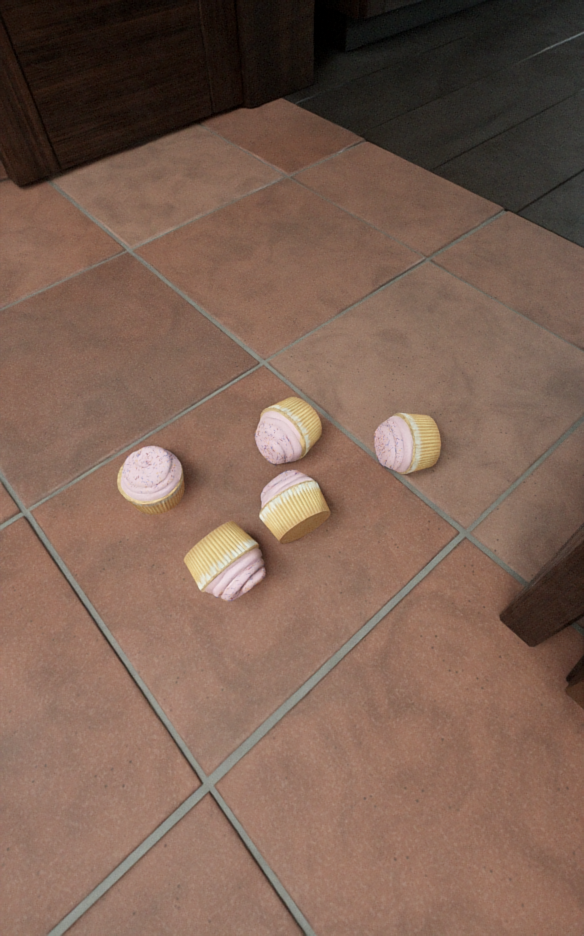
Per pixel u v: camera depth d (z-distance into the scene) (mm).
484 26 1239
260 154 893
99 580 461
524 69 1097
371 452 544
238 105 999
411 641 431
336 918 333
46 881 344
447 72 1087
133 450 540
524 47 1166
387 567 468
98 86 799
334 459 534
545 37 1200
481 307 668
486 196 816
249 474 524
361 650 427
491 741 390
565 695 408
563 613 355
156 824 361
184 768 380
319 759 383
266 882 344
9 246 741
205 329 645
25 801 369
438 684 413
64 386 592
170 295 682
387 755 385
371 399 581
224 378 598
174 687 411
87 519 495
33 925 332
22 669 419
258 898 339
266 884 344
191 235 758
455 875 346
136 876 346
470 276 704
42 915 334
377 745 388
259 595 453
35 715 400
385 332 642
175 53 845
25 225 771
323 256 729
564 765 381
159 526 491
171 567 468
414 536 485
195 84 899
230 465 530
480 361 614
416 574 465
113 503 505
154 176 850
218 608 447
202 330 644
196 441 547
